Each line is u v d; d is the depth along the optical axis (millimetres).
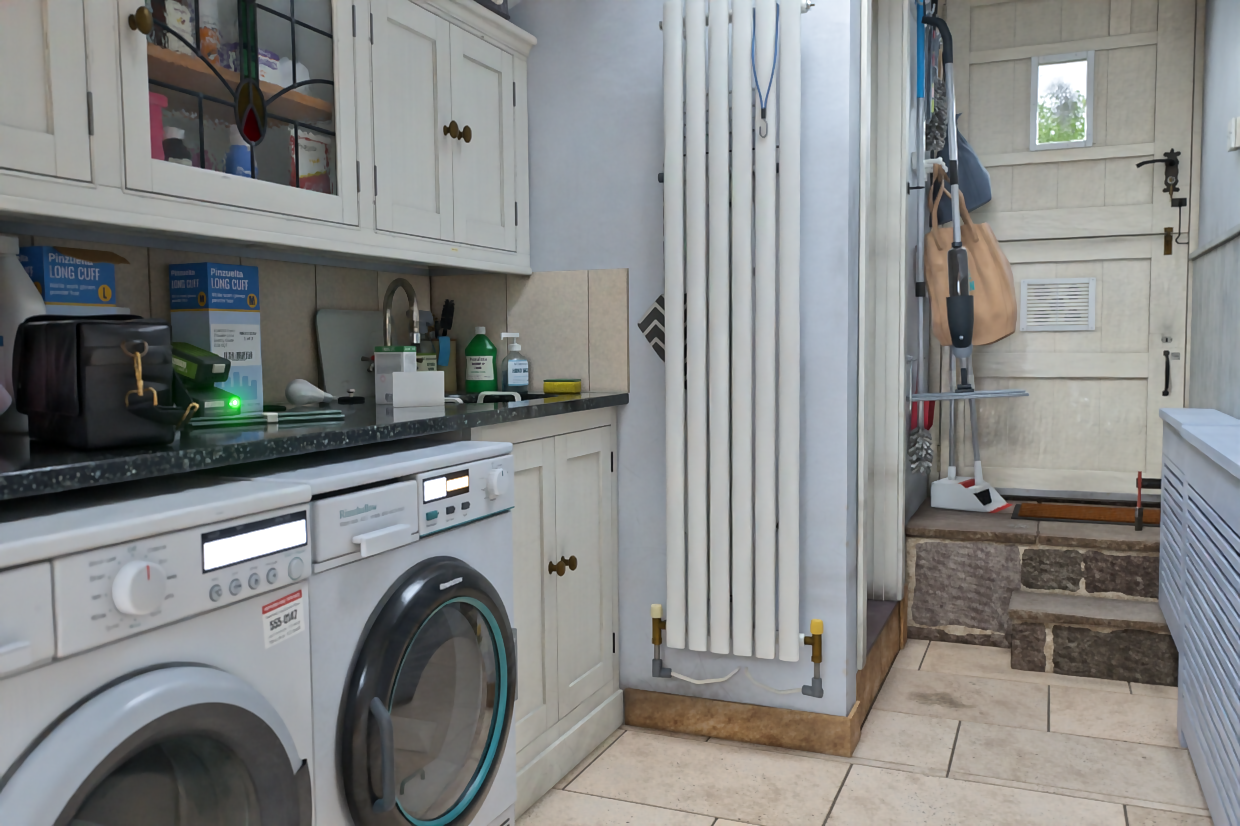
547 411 2298
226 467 1603
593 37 2721
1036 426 4034
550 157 2793
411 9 2290
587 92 2737
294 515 1388
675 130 2530
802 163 2530
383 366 2297
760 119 2446
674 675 2679
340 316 2575
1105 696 2995
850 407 2563
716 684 2708
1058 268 3967
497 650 1874
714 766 2523
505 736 1884
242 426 1712
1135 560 3297
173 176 1680
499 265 2659
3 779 1029
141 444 1370
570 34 2745
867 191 2624
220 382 2014
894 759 2557
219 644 1280
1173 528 2915
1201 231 3703
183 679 1177
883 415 3353
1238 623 1863
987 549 3470
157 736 1142
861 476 2650
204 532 1243
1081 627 3166
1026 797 2340
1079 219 3909
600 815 2267
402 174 2285
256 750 1285
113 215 1566
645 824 2223
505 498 1950
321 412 1854
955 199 3361
